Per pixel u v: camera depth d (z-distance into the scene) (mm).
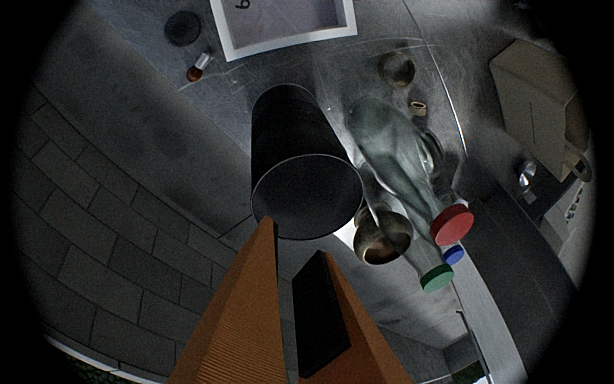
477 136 469
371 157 464
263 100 335
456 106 419
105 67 1010
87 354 614
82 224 971
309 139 226
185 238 1616
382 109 408
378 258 550
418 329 4416
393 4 298
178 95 1220
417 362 4209
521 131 398
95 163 1221
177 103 1246
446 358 7188
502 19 305
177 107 1259
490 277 458
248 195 1696
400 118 422
